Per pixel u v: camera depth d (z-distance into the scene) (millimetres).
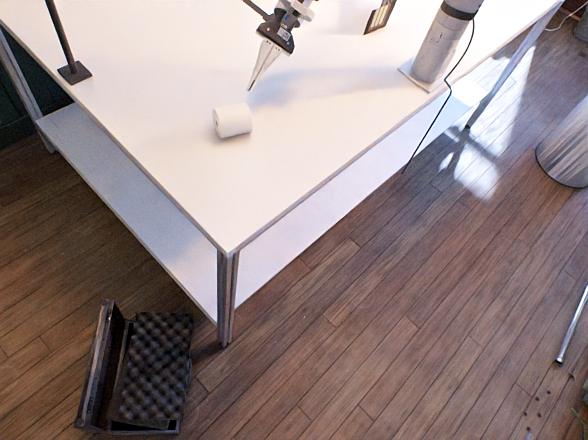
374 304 1823
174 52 1179
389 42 1353
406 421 1602
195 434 1474
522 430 1651
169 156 999
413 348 1750
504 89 2713
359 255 1934
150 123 1040
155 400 1358
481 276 1977
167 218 1620
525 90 2741
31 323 1574
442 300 1888
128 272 1730
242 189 984
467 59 1371
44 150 1960
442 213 2129
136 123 1034
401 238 2016
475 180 2277
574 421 1700
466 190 2231
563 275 2051
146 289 1705
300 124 1115
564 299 1983
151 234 1576
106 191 1638
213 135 1051
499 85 2193
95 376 1247
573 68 2950
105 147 1740
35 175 1887
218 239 909
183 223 1619
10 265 1670
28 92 1651
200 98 1107
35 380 1482
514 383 1743
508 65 2105
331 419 1565
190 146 1023
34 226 1766
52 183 1880
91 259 1732
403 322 1802
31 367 1501
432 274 1942
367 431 1563
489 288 1951
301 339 1698
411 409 1626
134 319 1638
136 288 1700
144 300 1681
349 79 1234
